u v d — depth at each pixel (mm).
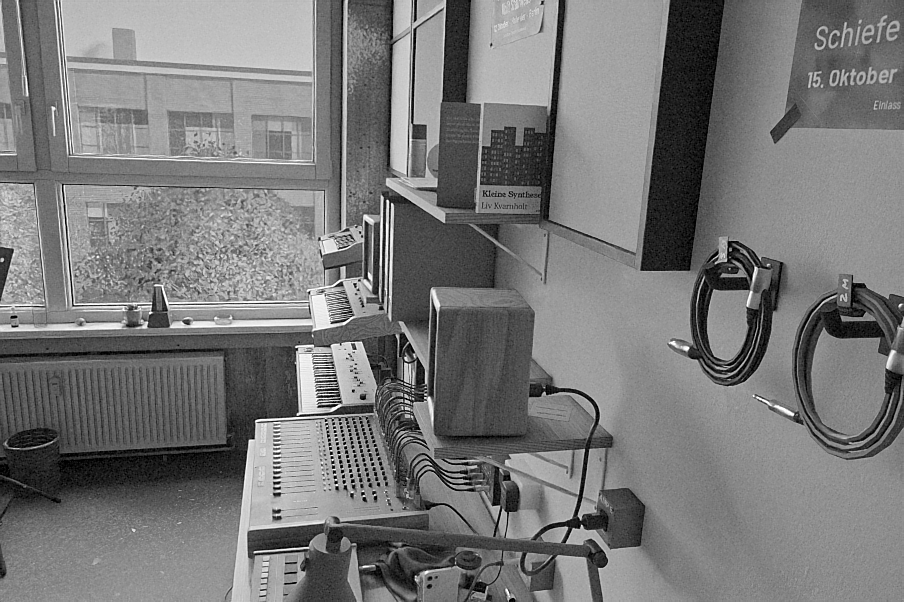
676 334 1040
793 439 801
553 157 1331
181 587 2752
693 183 970
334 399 2719
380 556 1757
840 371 732
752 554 875
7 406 3453
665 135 942
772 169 831
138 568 2855
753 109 863
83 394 3517
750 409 875
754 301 769
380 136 3401
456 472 1895
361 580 1661
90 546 2984
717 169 937
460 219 1391
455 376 1170
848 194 719
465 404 1184
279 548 1729
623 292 1203
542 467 1597
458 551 1793
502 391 1186
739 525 900
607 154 1098
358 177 3425
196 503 3352
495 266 1939
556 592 1522
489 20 1968
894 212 665
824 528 757
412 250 1861
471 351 1162
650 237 975
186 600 2680
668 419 1065
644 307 1132
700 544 986
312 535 1743
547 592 1575
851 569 721
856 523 714
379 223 2118
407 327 1851
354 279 3232
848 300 641
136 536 3069
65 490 3412
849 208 718
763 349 772
